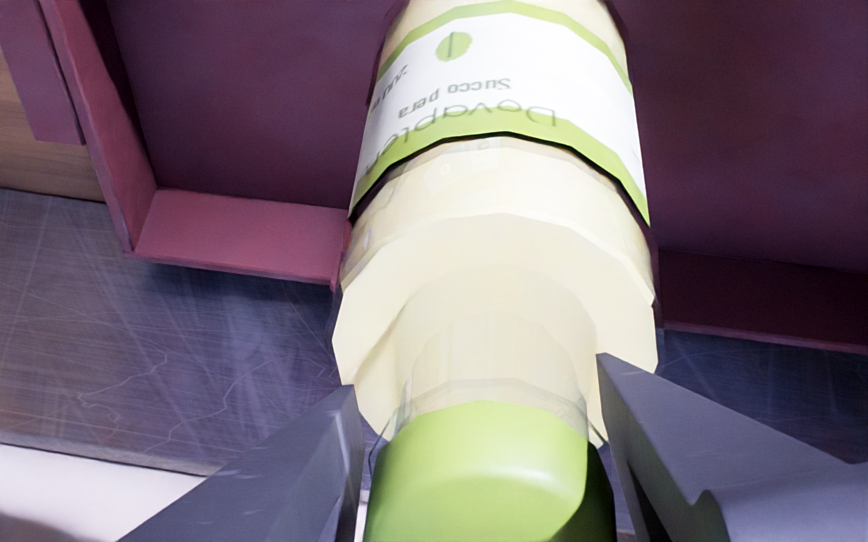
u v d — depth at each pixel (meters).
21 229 0.690
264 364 0.649
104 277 0.675
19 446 0.642
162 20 0.584
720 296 0.628
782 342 0.618
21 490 0.630
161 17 0.582
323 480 0.191
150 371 0.647
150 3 0.577
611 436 0.208
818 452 0.165
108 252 0.683
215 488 0.180
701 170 0.599
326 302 0.667
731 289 0.630
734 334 0.620
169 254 0.650
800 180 0.593
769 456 0.166
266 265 0.645
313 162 0.639
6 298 0.669
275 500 0.174
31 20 0.539
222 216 0.661
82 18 0.557
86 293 0.670
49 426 0.632
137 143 0.636
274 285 0.673
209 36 0.586
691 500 0.158
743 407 0.637
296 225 0.656
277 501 0.174
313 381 0.644
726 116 0.571
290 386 0.643
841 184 0.591
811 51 0.536
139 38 0.594
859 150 0.573
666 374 0.646
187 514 0.173
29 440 0.634
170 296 0.669
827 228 0.614
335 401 0.206
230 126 0.629
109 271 0.677
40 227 0.691
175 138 0.642
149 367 0.648
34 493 0.629
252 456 0.189
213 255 0.649
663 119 0.579
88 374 0.646
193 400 0.639
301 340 0.656
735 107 0.566
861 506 0.139
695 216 0.623
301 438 0.194
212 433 0.630
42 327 0.660
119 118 0.610
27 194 0.702
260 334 0.658
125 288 0.672
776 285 0.630
